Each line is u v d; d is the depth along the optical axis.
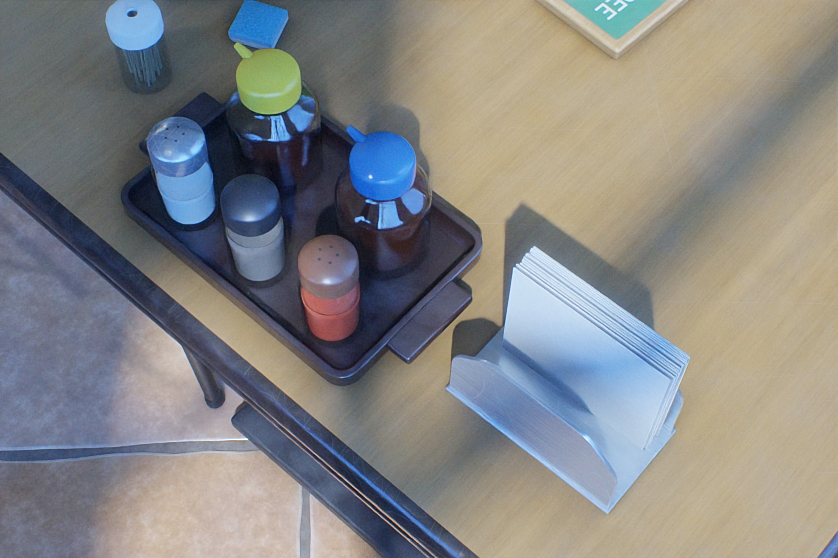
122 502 1.510
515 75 0.912
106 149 0.875
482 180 0.867
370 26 0.932
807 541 0.746
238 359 0.799
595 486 0.740
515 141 0.884
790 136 0.889
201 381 1.523
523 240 0.844
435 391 0.790
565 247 0.842
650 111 0.898
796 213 0.858
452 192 0.862
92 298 1.644
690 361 0.803
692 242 0.846
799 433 0.780
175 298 0.819
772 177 0.872
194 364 1.493
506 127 0.889
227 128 0.879
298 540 1.490
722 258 0.840
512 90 0.905
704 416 0.784
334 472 0.785
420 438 0.774
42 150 0.874
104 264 0.839
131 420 1.561
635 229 0.850
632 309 0.820
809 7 0.948
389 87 0.905
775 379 0.797
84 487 1.518
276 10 0.924
